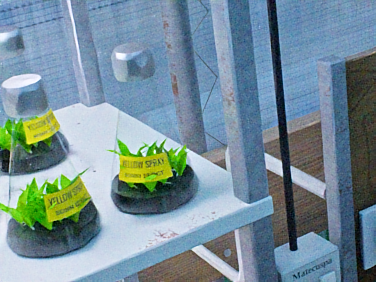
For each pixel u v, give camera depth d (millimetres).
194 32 1484
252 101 839
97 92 1213
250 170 864
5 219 919
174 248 837
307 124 1523
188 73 1406
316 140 1542
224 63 825
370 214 1007
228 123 857
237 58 814
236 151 861
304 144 1529
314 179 1020
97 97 1215
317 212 1598
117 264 806
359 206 1007
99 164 1022
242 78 824
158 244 826
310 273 951
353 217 989
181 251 843
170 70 1416
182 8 1363
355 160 980
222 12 797
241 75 822
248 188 870
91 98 1210
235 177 881
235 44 808
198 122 1447
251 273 920
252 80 831
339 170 954
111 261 807
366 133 977
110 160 1029
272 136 1493
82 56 1183
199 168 974
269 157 1095
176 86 1419
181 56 1392
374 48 956
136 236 846
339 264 973
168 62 1413
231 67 816
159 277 1440
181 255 1452
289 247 969
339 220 980
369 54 944
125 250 823
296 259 948
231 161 878
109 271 803
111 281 808
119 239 844
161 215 880
